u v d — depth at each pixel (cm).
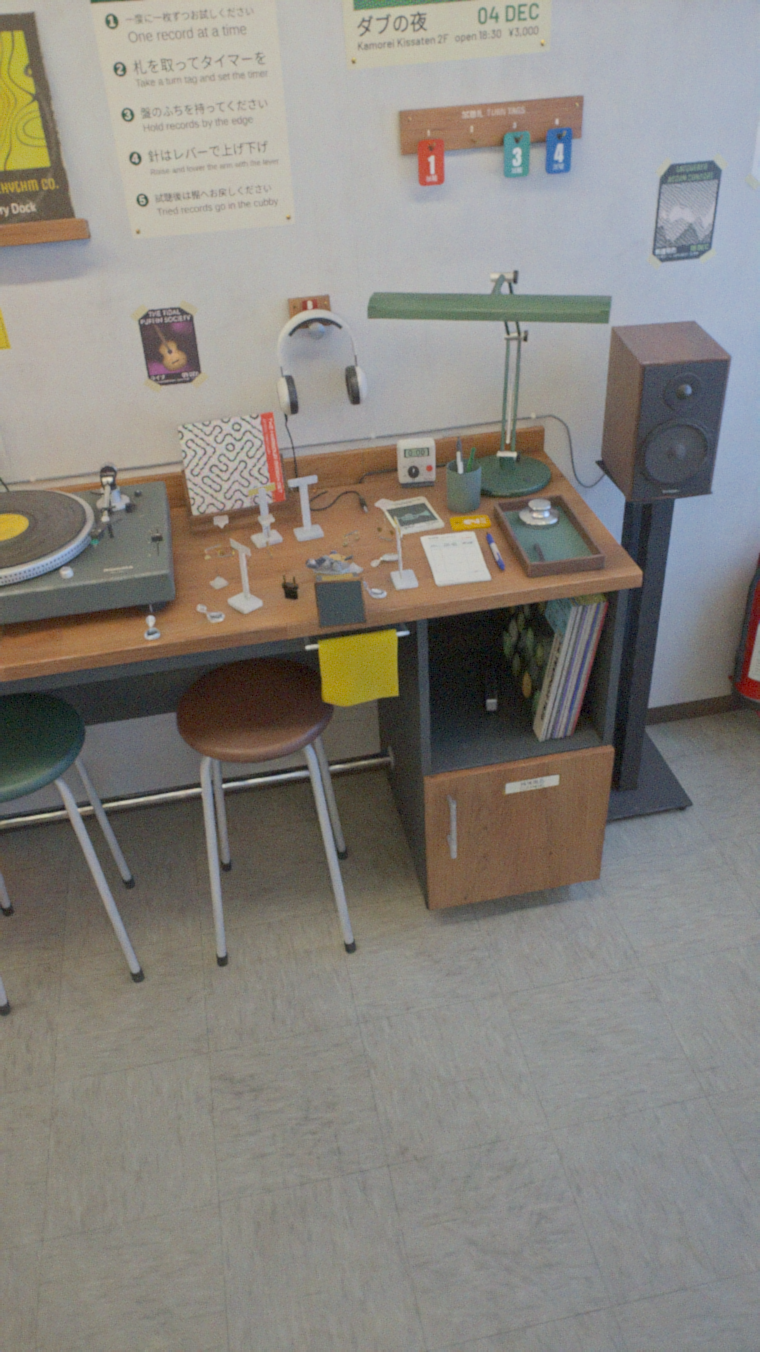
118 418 203.7
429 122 182.7
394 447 215.4
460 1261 170.1
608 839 245.9
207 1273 170.5
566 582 177.8
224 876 242.3
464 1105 192.4
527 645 212.1
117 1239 175.7
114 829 257.0
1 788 181.8
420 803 208.9
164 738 250.8
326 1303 165.9
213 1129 191.0
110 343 195.2
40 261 184.7
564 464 228.9
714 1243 170.4
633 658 231.8
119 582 169.8
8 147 171.4
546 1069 197.6
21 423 200.5
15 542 174.6
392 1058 201.2
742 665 258.2
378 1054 202.0
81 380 198.1
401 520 198.5
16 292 186.9
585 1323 161.7
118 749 250.1
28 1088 199.8
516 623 218.1
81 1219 178.7
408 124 182.2
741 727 277.0
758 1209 174.5
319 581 166.2
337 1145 187.3
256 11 169.2
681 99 189.9
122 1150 188.6
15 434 201.5
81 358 195.7
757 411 230.7
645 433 194.4
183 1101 195.9
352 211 190.0
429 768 200.1
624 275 206.9
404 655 199.7
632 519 220.5
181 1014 211.8
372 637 176.7
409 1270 169.3
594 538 189.9
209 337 198.1
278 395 201.0
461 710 216.3
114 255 186.5
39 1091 199.1
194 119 176.4
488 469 210.6
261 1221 176.9
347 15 172.0
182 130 177.0
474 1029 205.5
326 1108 193.3
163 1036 207.8
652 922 225.1
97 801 221.4
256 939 226.7
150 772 256.0
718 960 216.1
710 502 242.2
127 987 217.9
